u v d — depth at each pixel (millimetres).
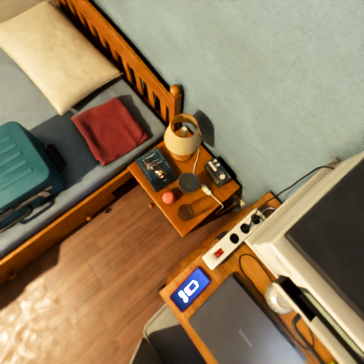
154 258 1721
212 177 1359
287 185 1017
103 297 1636
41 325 1582
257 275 1031
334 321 485
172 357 1165
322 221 508
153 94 1492
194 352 1168
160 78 1375
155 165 1337
